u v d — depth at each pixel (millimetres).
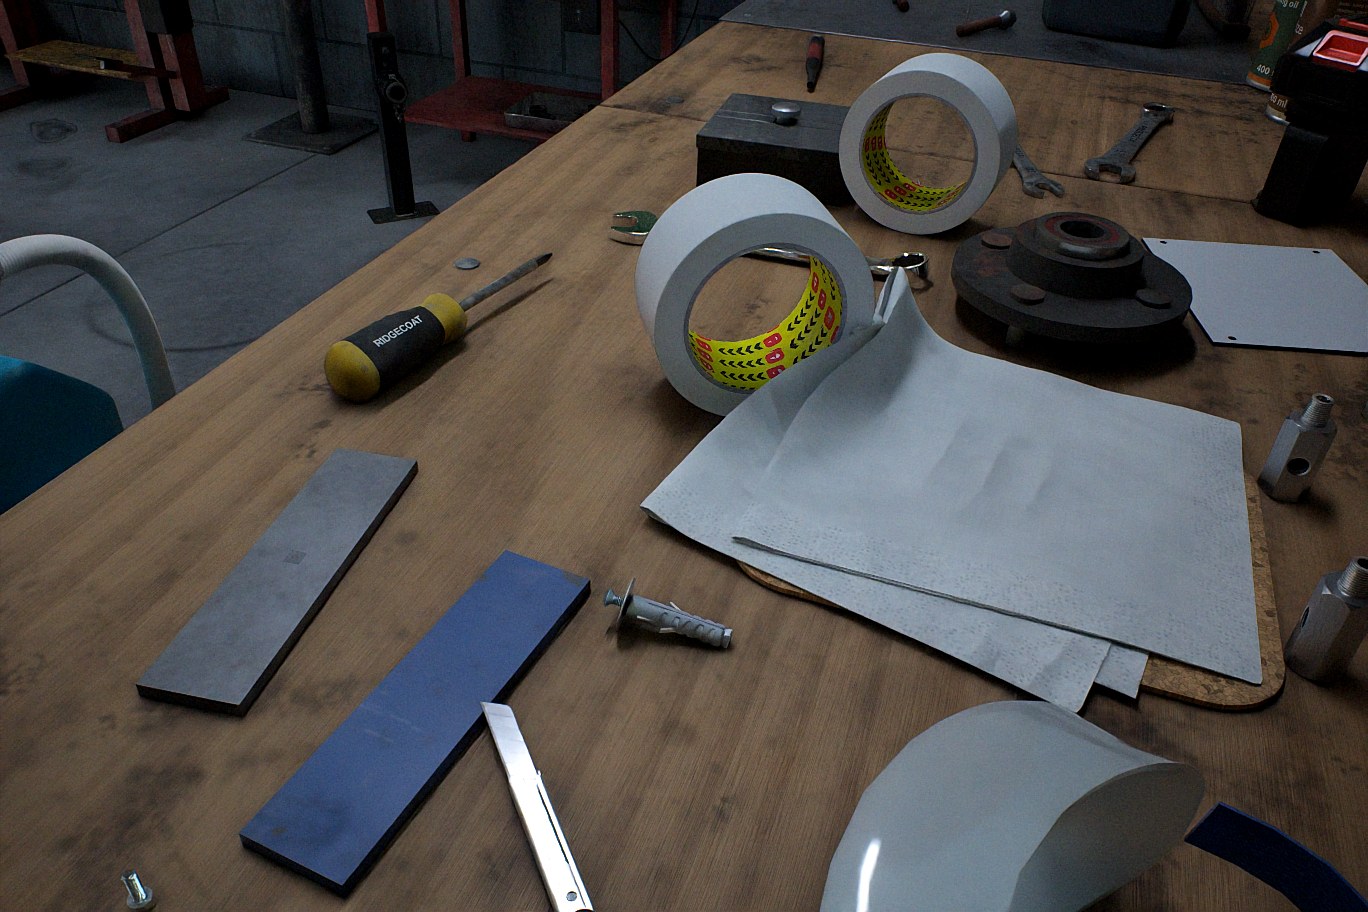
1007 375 552
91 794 336
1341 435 536
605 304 624
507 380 551
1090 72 1082
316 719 364
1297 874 293
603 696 377
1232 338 614
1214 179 836
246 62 3744
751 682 385
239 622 393
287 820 324
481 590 411
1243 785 355
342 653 390
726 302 632
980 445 502
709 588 426
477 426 515
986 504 464
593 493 474
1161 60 1123
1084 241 585
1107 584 424
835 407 507
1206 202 794
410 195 2917
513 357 570
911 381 542
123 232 2796
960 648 396
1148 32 1160
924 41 1154
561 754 356
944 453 496
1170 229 749
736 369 533
